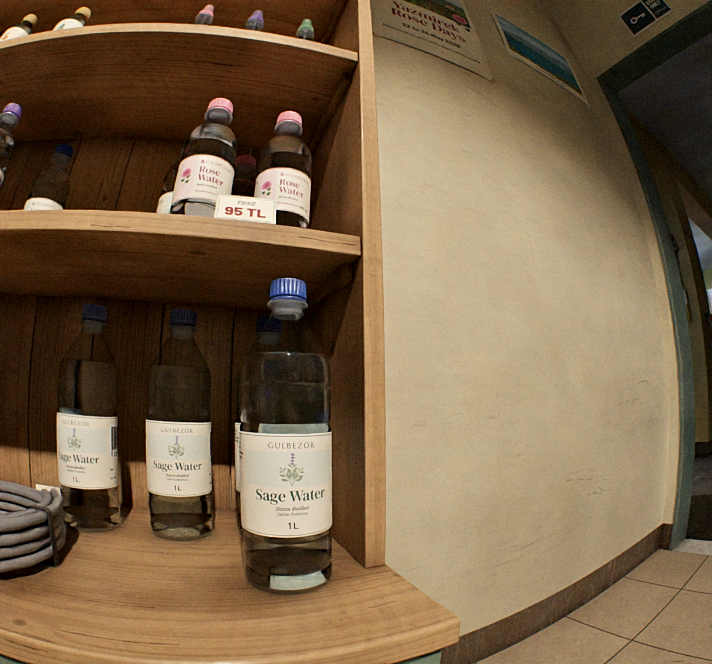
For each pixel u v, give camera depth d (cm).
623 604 70.6
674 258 115.5
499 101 95.5
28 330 43.9
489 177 85.6
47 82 34.7
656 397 103.2
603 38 117.2
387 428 64.8
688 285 246.9
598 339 92.1
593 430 86.0
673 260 114.5
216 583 27.0
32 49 27.2
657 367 106.0
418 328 70.3
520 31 117.1
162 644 16.4
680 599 59.7
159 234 30.9
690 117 229.6
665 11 77.1
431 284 73.1
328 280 44.0
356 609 24.2
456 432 69.8
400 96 80.1
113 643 14.8
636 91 227.7
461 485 68.4
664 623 52.9
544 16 138.8
